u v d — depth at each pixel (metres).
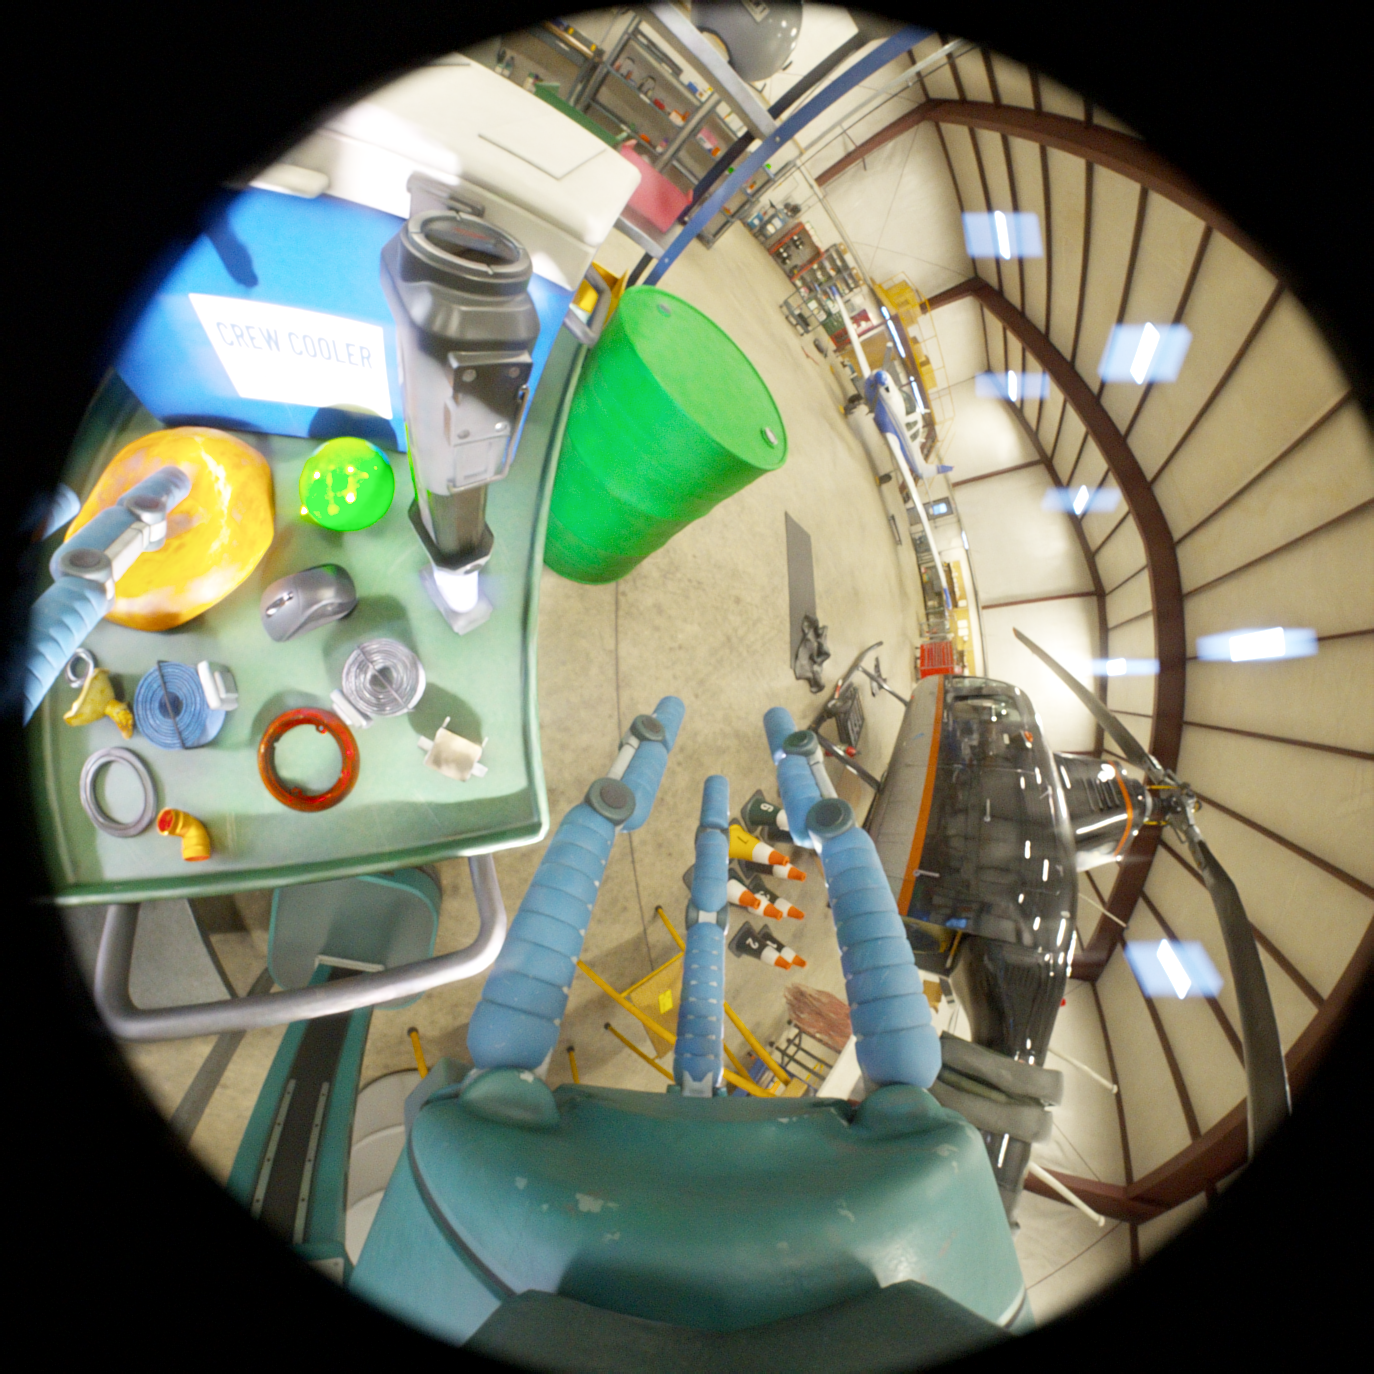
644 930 1.232
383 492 0.150
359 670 0.172
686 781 1.493
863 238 3.386
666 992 0.902
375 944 0.365
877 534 5.248
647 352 0.360
